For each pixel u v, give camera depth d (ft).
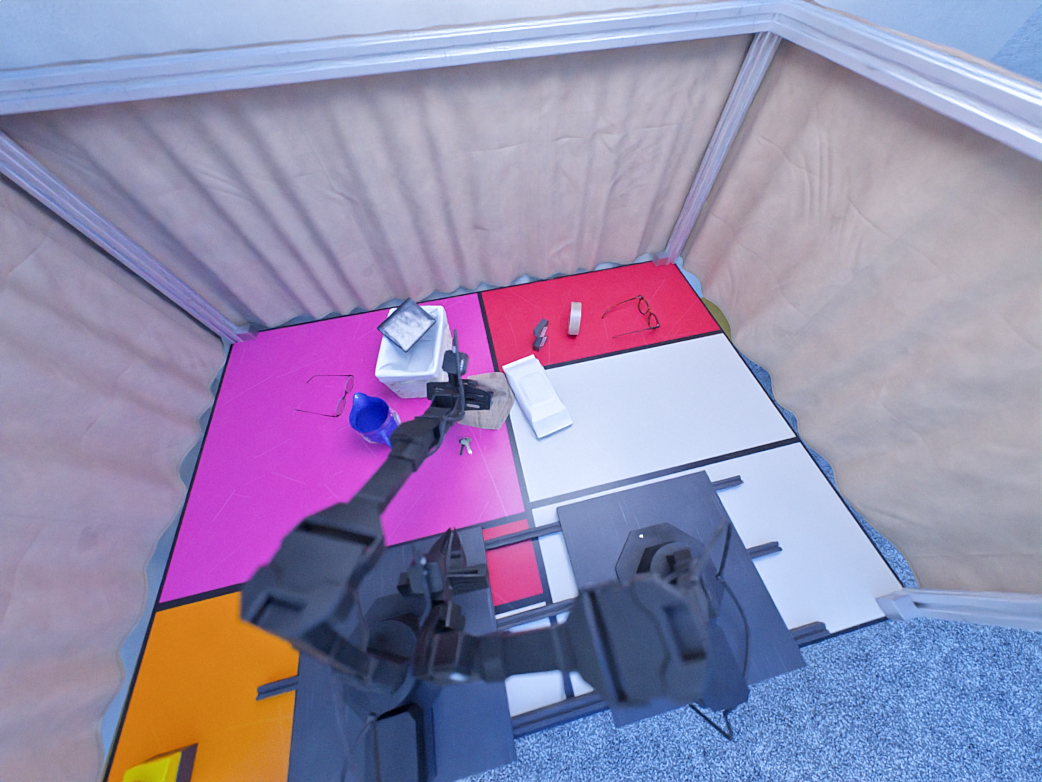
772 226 2.670
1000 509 1.709
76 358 2.142
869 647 4.145
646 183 3.102
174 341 2.806
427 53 1.918
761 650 1.964
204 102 2.000
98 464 2.124
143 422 2.433
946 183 1.654
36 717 1.661
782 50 2.311
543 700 1.934
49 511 1.858
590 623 1.095
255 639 2.112
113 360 2.317
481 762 1.750
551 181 2.868
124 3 1.711
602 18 1.956
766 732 3.774
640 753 3.709
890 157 1.877
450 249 3.295
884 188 1.906
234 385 3.116
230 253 2.808
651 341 3.283
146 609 3.008
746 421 2.818
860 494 2.354
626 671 0.991
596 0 2.063
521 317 3.483
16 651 1.665
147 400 2.526
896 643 4.159
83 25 1.742
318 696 1.899
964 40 2.702
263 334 3.436
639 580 1.048
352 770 1.028
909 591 2.092
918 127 1.742
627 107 2.520
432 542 2.304
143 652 2.089
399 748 1.659
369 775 1.613
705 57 2.384
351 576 1.052
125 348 2.414
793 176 2.391
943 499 1.920
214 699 1.966
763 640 1.988
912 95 1.592
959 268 1.692
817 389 2.555
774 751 3.695
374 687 1.566
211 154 2.231
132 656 2.840
